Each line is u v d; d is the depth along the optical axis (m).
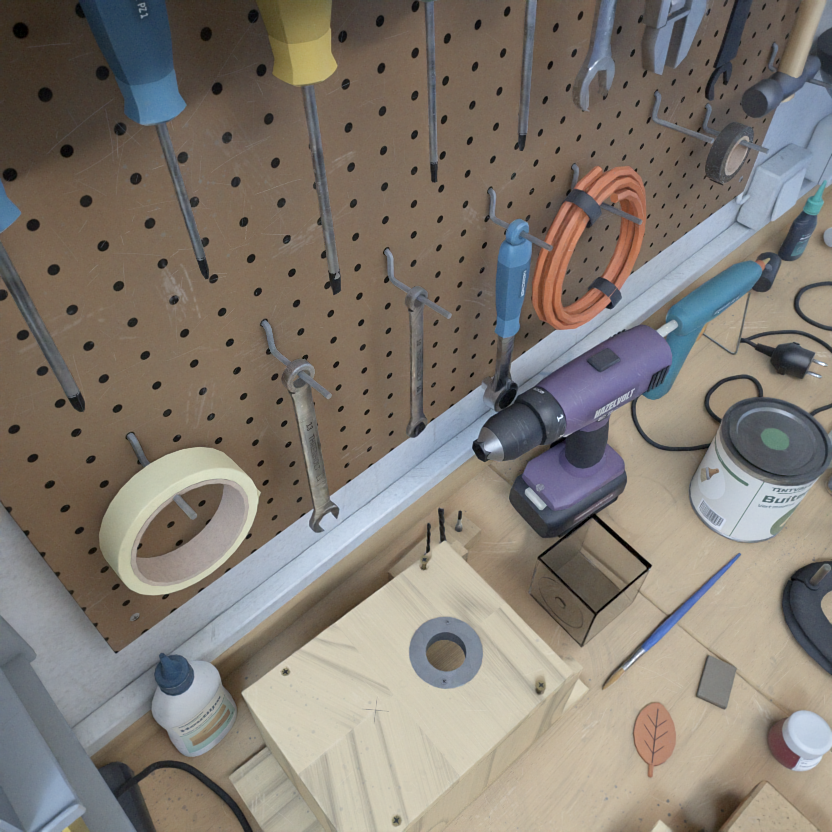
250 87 0.377
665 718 0.722
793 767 0.689
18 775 0.366
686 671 0.754
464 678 0.595
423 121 0.477
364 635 0.617
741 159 0.758
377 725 0.574
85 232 0.361
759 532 0.827
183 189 0.327
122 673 0.655
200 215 0.401
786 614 0.782
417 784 0.549
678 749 0.709
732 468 0.779
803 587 0.787
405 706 0.583
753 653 0.766
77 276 0.371
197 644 0.692
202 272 0.359
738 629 0.781
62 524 0.464
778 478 0.753
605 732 0.718
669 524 0.857
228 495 0.517
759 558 0.831
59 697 0.611
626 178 0.623
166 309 0.422
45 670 0.578
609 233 0.757
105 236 0.369
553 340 0.877
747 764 0.701
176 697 0.619
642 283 0.967
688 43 0.548
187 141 0.370
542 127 0.570
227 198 0.407
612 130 0.644
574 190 0.606
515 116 0.539
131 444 0.459
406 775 0.552
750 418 0.803
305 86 0.351
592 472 0.817
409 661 0.604
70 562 0.489
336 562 0.764
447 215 0.552
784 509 0.795
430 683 0.593
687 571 0.821
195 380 0.471
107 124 0.337
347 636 0.617
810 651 0.757
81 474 0.451
